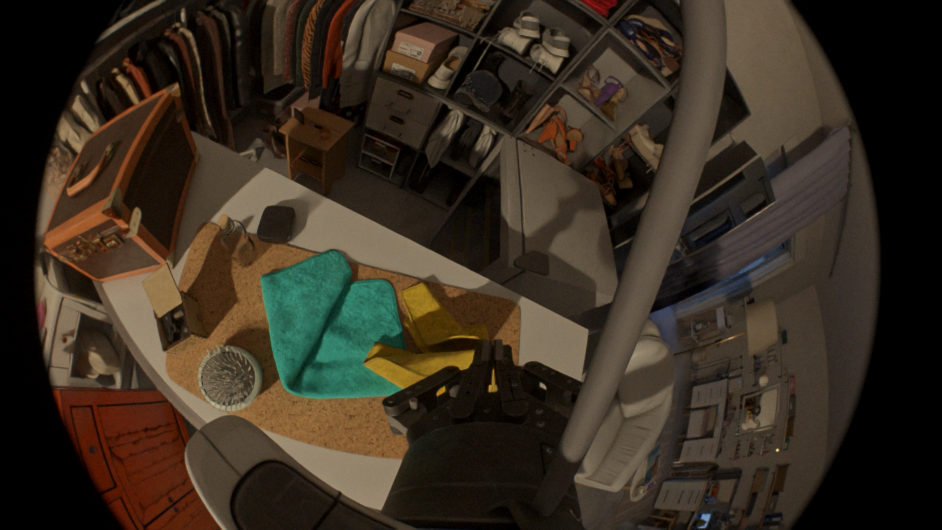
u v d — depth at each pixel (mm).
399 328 332
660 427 924
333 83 1064
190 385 175
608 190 1182
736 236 876
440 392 315
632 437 985
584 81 858
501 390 132
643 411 1076
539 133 1178
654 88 649
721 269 1133
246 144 1230
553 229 716
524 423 109
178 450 338
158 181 148
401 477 68
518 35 683
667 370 984
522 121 983
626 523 1242
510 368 162
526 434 77
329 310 296
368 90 1171
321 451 238
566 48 656
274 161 1294
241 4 389
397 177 1586
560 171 850
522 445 71
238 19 346
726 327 1853
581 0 426
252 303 267
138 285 155
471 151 1320
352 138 1580
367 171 1526
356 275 342
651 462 938
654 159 888
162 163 148
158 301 149
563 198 794
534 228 685
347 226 362
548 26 762
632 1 337
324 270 320
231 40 431
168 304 163
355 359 297
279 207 311
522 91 863
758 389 1169
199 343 206
